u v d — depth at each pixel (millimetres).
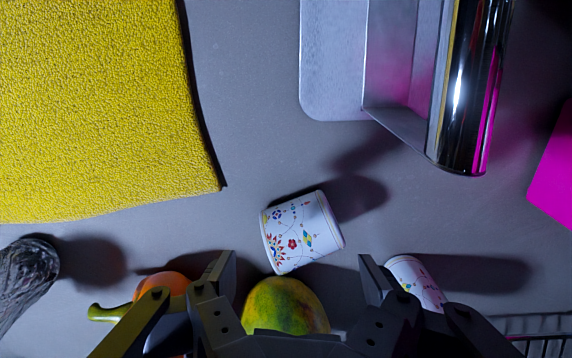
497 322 241
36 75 193
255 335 84
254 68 193
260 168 211
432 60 186
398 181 211
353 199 215
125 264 234
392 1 176
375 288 109
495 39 103
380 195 214
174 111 196
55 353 260
